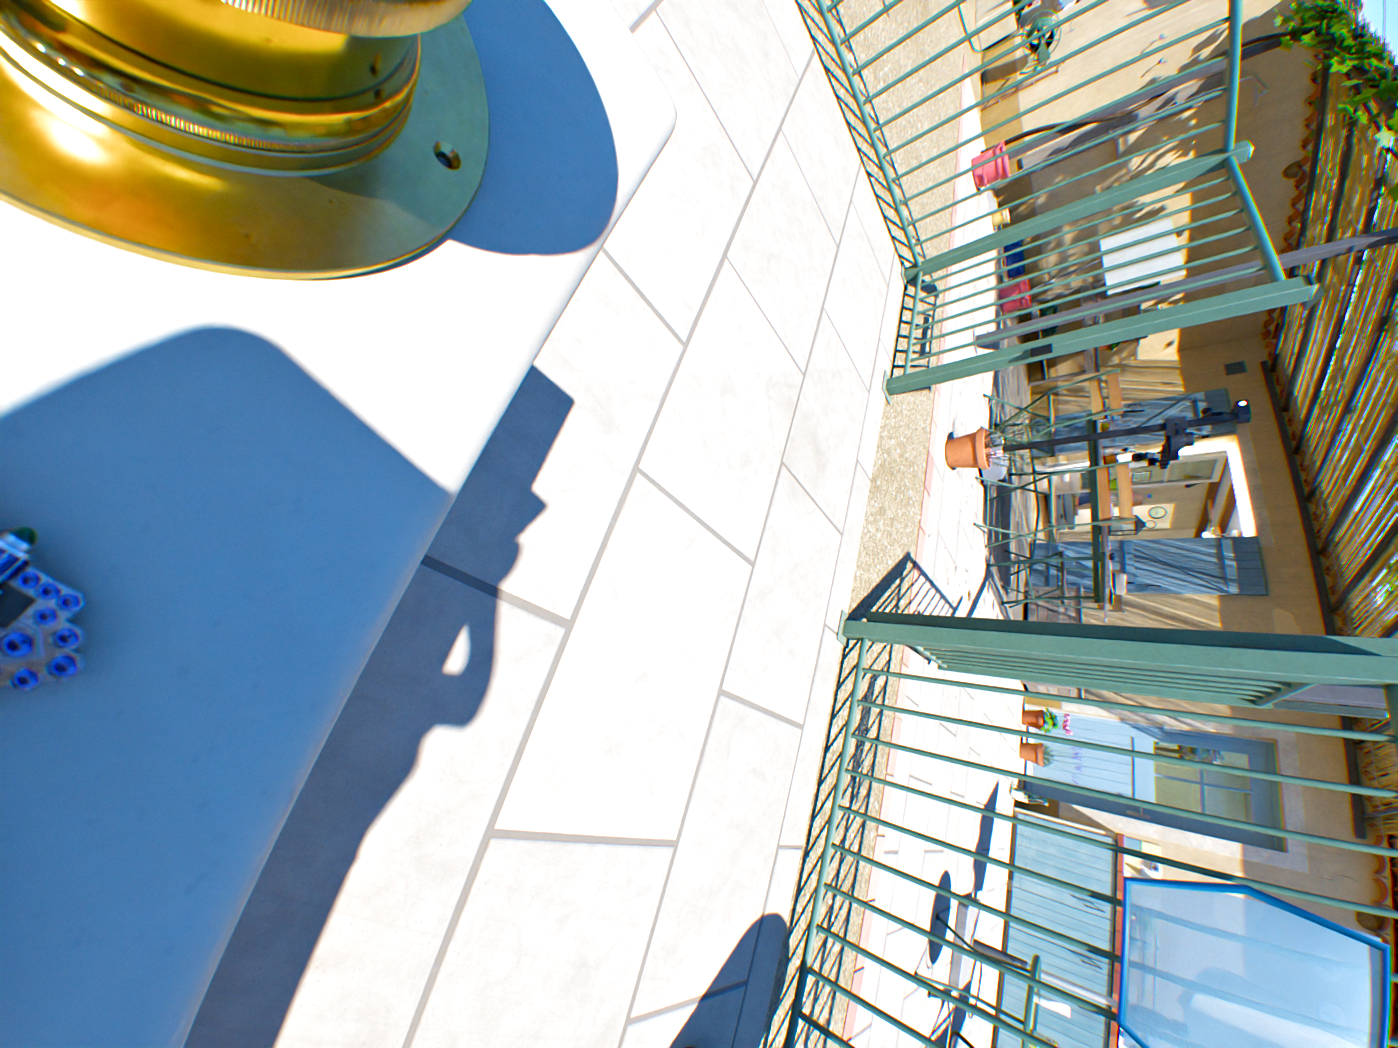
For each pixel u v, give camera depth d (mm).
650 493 836
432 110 92
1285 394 4583
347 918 472
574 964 681
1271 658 810
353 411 84
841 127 1588
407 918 517
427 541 96
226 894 68
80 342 58
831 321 1451
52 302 55
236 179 68
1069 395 6479
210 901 66
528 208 112
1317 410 3996
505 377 108
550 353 688
